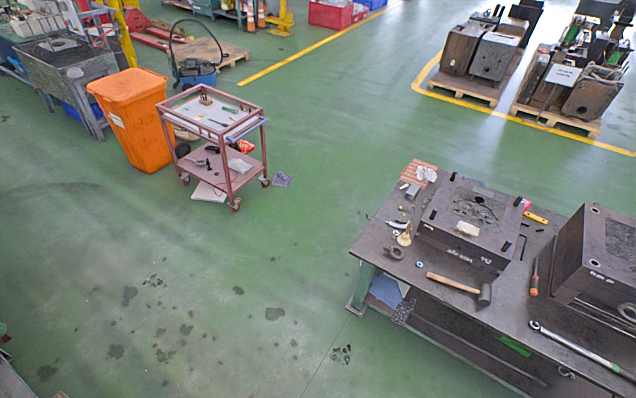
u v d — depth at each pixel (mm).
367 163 3698
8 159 3449
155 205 3074
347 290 2526
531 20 5987
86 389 1962
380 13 8126
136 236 2802
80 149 3630
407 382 2076
